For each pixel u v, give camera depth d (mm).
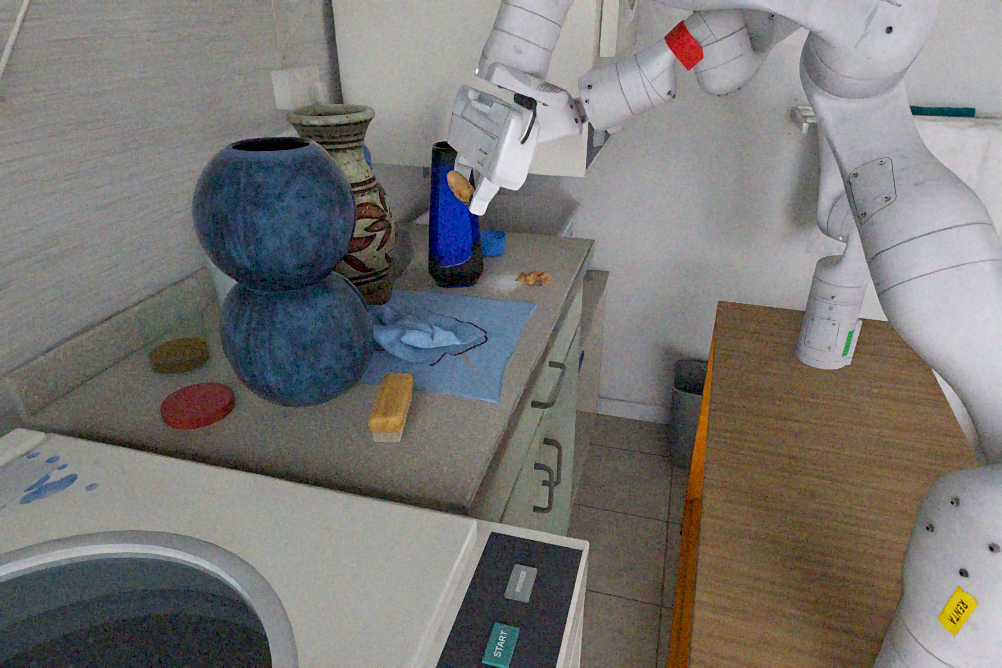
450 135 806
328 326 731
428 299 1093
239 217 644
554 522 1440
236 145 700
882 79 559
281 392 743
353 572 514
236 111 1117
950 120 1465
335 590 498
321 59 1347
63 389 830
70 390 840
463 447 738
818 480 959
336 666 442
